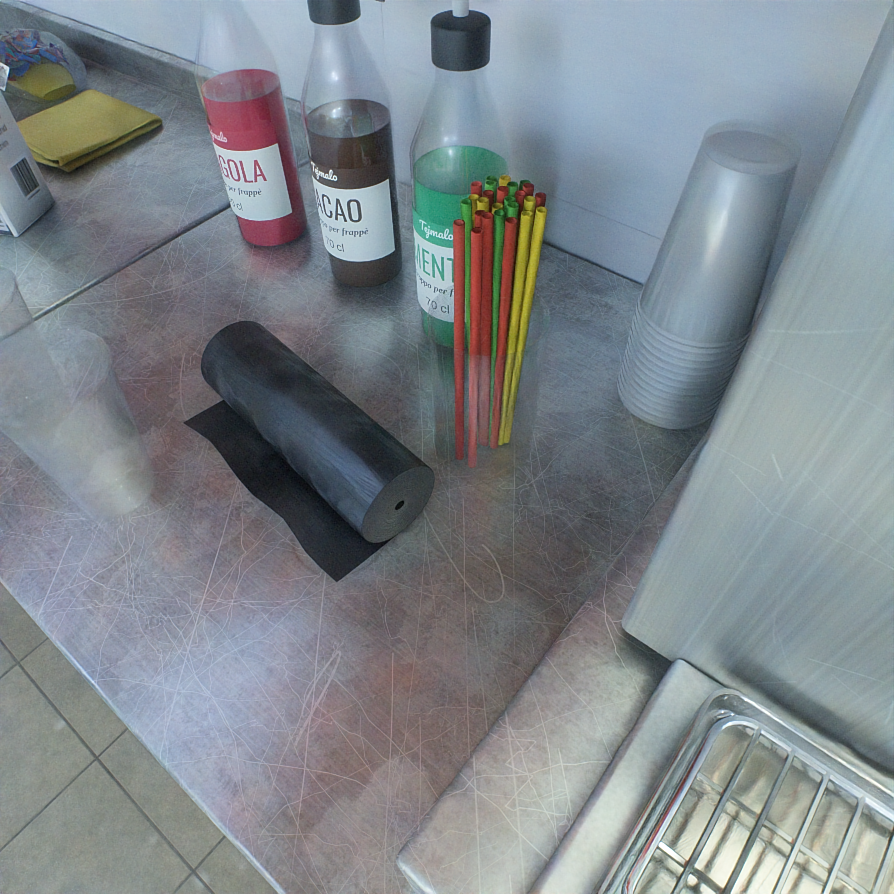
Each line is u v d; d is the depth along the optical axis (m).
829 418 0.147
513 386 0.458
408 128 0.704
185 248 0.684
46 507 0.484
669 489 0.340
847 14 0.404
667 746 0.233
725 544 0.196
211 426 0.528
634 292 0.626
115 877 1.136
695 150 0.523
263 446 0.517
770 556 0.187
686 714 0.239
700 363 0.463
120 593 0.440
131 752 1.269
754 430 0.163
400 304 0.620
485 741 0.266
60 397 0.554
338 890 0.333
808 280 0.130
